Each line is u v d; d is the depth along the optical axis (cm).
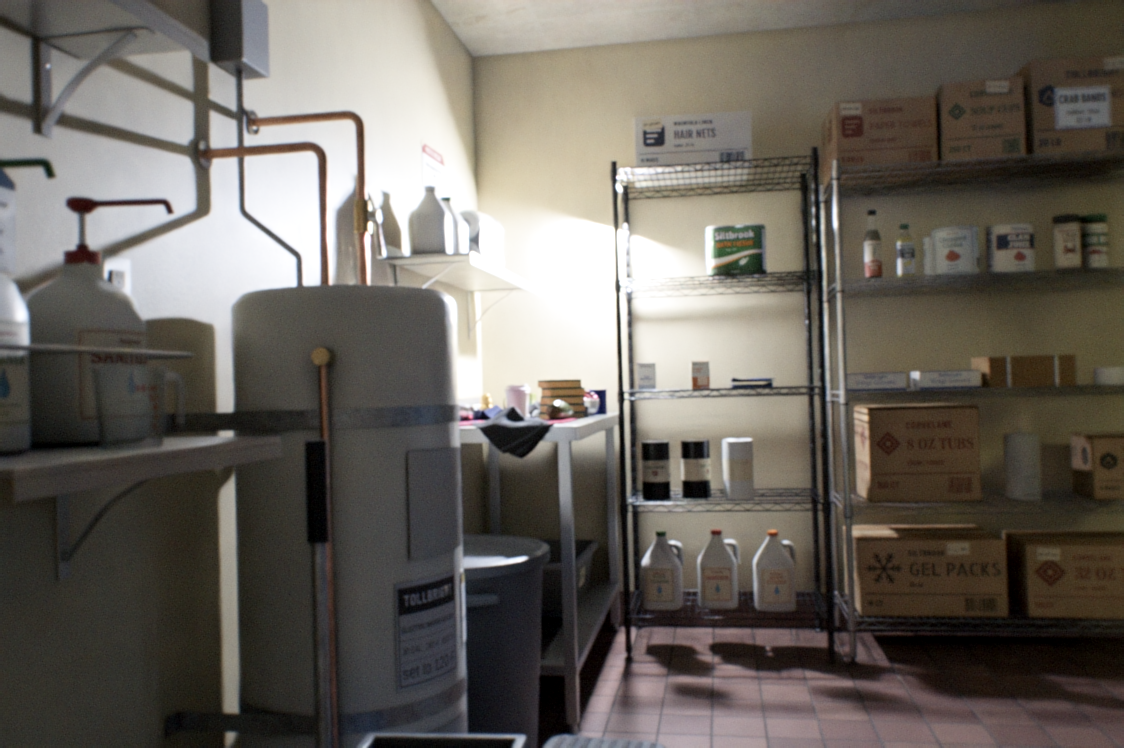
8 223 133.0
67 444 126.4
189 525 176.1
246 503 173.1
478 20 361.5
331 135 248.0
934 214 367.7
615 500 381.1
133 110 163.0
